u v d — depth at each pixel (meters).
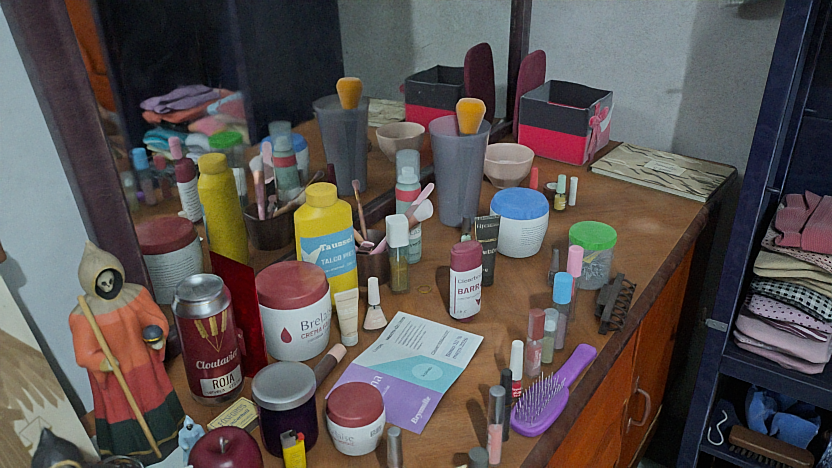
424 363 0.914
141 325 0.724
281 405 0.737
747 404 1.377
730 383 1.520
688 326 1.583
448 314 1.012
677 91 1.499
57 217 0.802
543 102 1.441
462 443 0.797
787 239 1.145
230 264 0.838
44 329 0.826
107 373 0.714
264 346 0.874
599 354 0.931
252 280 0.825
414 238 1.110
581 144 1.431
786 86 1.022
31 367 0.693
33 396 0.692
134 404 0.715
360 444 0.768
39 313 0.815
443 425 0.822
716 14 1.395
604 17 1.521
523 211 1.095
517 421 0.810
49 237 0.800
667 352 1.431
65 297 0.838
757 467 1.320
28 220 0.774
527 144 1.503
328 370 0.889
